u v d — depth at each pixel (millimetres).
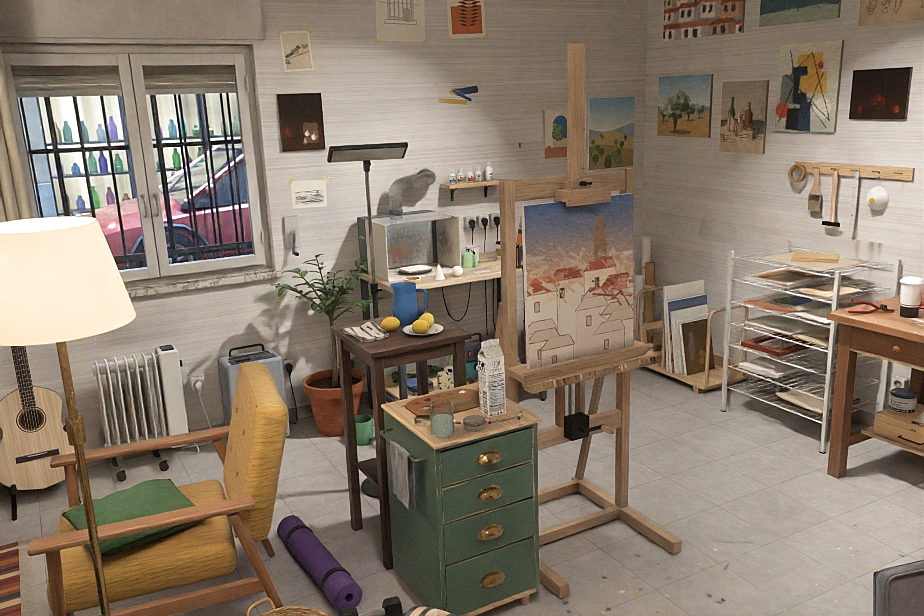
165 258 4223
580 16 5124
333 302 4390
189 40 4042
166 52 4049
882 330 3475
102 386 4187
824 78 4294
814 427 4415
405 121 4693
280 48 4264
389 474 2998
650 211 5641
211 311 4377
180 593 3127
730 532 3413
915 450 3651
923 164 3928
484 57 4856
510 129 5049
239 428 2825
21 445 3819
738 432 4380
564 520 3546
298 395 4729
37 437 3849
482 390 2785
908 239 4049
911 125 3949
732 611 2907
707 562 3205
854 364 3716
